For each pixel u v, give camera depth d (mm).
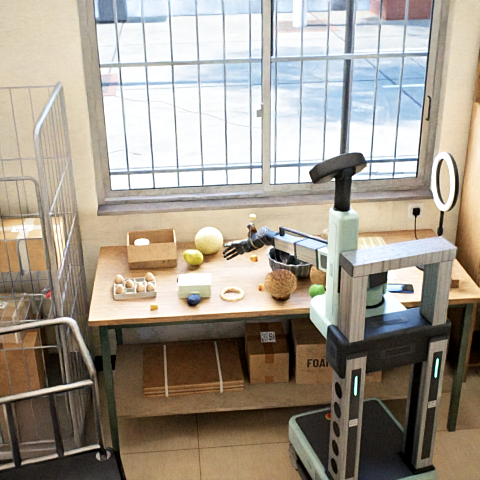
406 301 3348
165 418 3875
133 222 3894
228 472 3511
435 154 3929
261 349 3730
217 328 4221
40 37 3450
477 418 3831
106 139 3809
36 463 3094
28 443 3418
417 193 3979
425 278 2825
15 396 2939
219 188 3977
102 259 3780
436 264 2734
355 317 2694
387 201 3969
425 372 2913
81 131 3659
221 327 4220
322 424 3413
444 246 2713
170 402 3645
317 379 3749
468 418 3832
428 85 3800
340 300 2754
